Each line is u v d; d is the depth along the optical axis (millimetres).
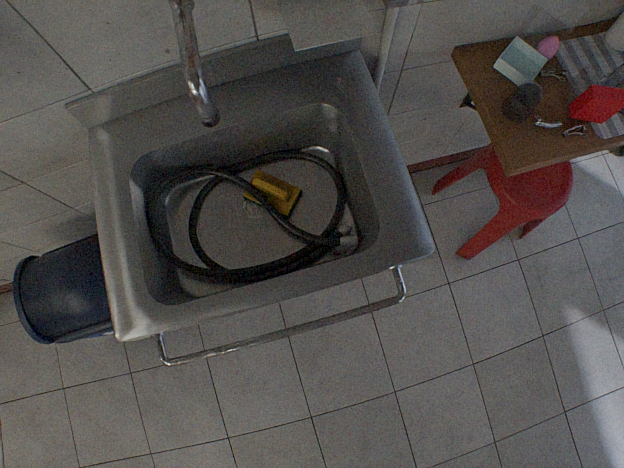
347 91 668
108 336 1418
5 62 475
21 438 1327
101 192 634
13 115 573
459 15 667
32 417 1345
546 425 1319
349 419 1346
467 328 1410
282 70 680
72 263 910
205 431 1340
